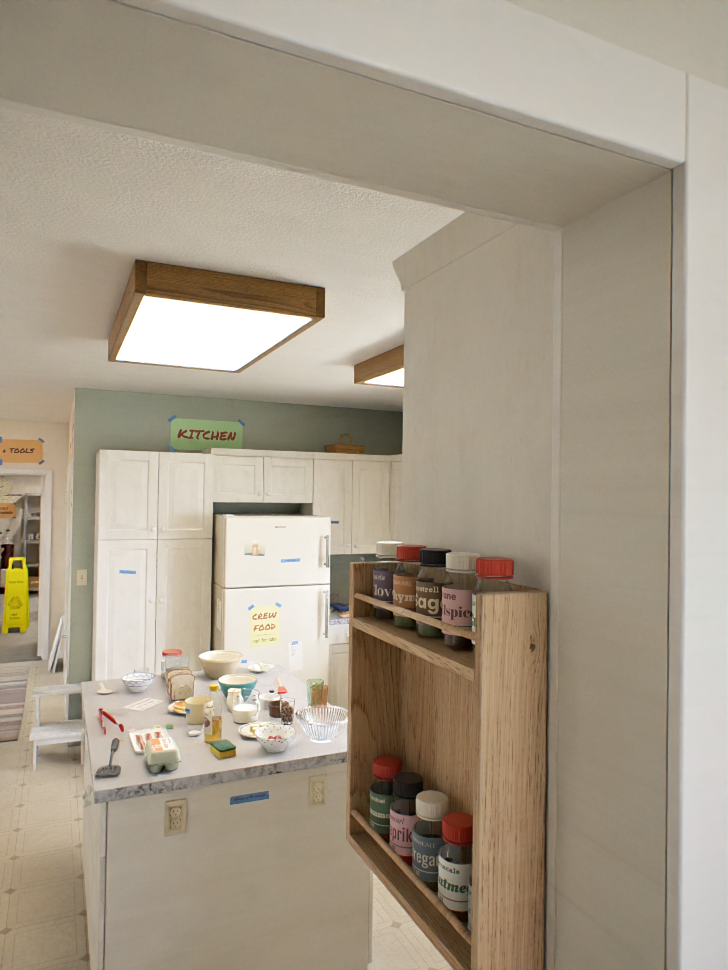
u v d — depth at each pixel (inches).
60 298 102.67
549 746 24.55
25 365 158.25
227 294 89.53
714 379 20.06
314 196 66.21
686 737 19.47
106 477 176.94
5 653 296.29
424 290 33.87
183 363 132.34
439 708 31.32
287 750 95.46
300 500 205.30
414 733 33.44
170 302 89.97
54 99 16.93
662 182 20.41
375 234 75.61
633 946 20.85
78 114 17.59
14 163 60.44
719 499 20.12
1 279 93.83
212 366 135.01
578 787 23.16
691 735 19.56
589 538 22.91
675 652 19.65
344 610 208.75
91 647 192.00
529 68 17.24
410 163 19.91
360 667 34.01
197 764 90.06
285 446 216.64
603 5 19.04
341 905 95.86
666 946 19.75
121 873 83.52
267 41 14.64
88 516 191.88
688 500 19.57
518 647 24.20
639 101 18.85
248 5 14.16
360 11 15.25
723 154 20.28
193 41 14.67
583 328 23.37
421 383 33.97
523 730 24.27
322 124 17.88
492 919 23.65
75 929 110.53
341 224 72.96
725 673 20.18
